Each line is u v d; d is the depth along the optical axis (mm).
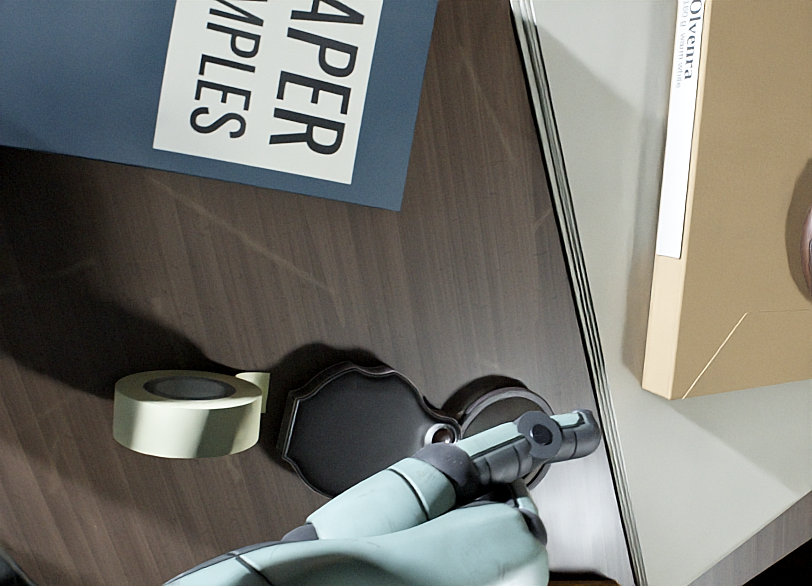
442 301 348
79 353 260
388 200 295
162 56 233
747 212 409
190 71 240
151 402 238
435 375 355
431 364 352
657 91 383
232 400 258
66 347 257
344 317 321
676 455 461
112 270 261
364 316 326
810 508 589
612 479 444
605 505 446
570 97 353
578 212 372
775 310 445
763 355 447
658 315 411
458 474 200
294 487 325
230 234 284
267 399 309
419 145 322
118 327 267
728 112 382
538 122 351
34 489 260
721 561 532
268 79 256
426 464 196
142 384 255
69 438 264
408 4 279
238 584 145
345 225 311
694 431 466
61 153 222
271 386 308
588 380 413
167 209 267
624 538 463
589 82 357
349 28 268
